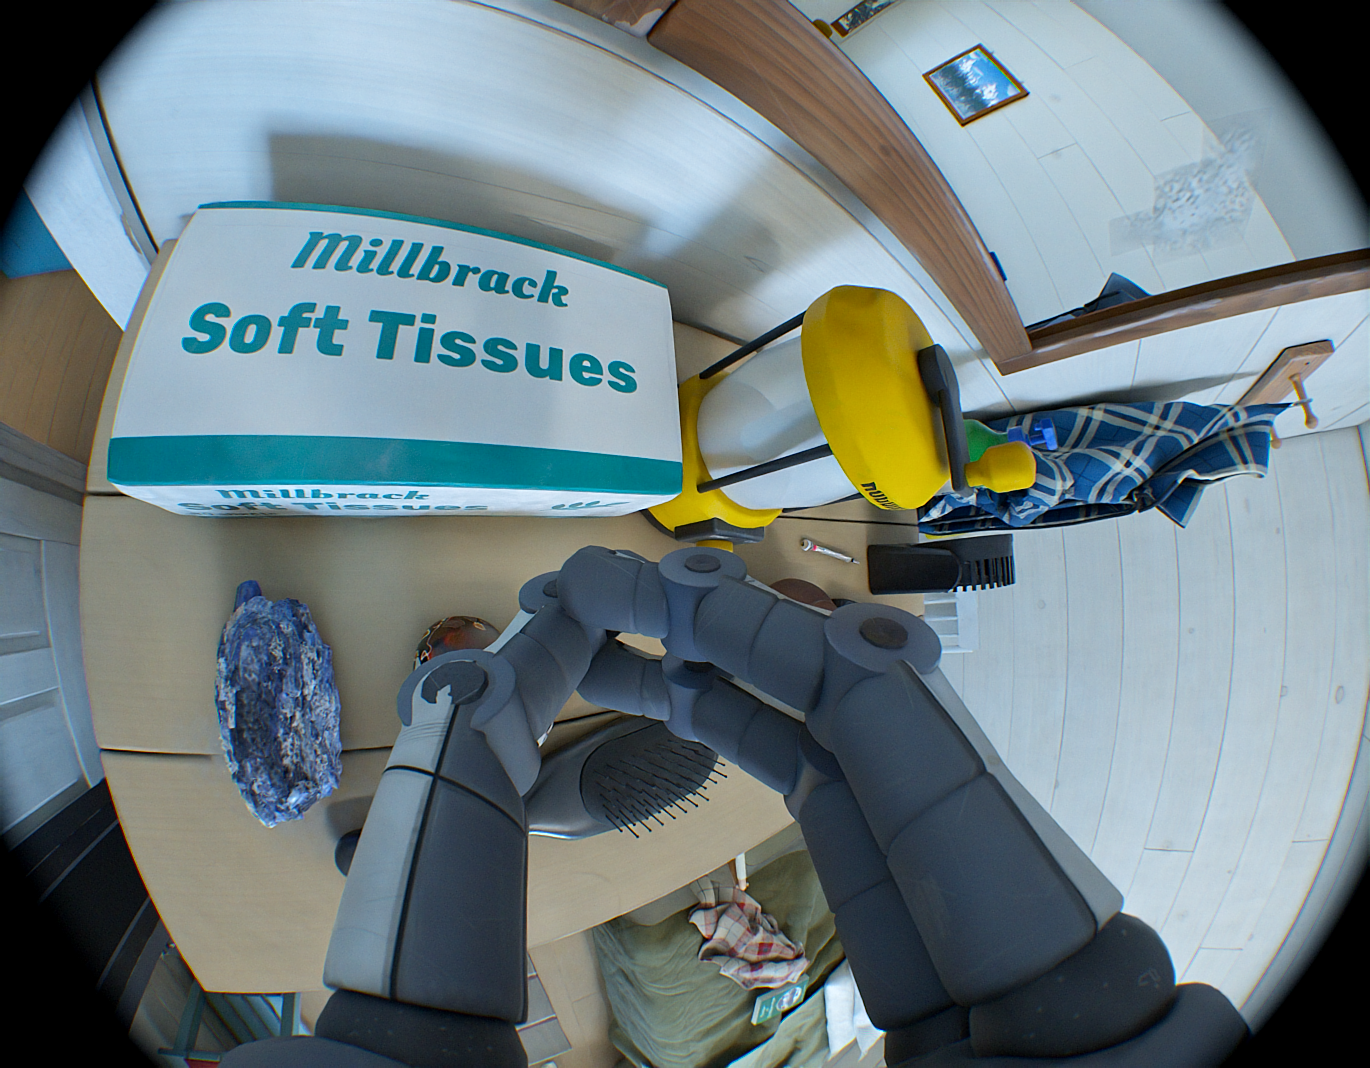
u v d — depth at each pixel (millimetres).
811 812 55
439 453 123
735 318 327
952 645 1296
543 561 213
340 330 102
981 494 565
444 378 126
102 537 68
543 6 72
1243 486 537
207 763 91
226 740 86
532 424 145
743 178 180
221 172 76
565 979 994
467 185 159
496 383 138
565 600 77
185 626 97
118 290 77
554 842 191
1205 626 635
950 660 1367
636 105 130
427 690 53
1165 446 332
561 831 179
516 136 136
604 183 177
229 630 95
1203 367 270
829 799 54
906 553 378
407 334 117
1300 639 344
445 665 58
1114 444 394
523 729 59
